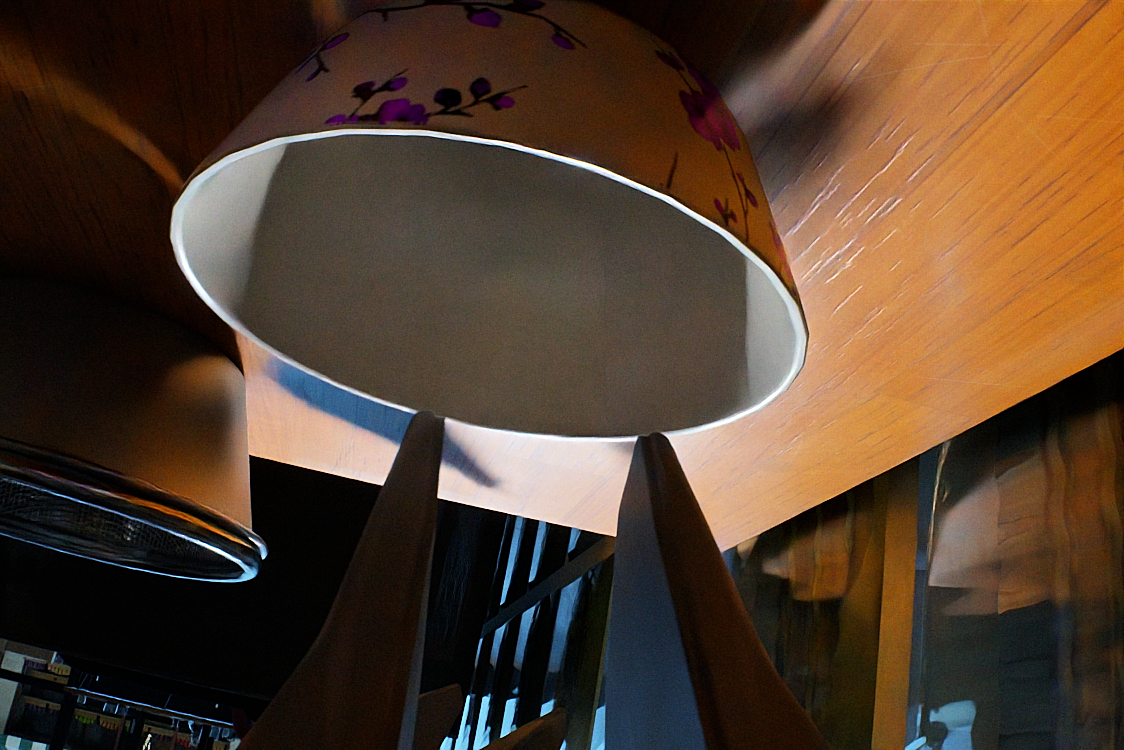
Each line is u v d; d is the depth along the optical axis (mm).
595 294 189
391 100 107
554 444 353
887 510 347
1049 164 164
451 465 401
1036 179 168
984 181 172
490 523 886
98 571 829
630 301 185
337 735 61
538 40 117
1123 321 207
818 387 269
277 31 166
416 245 187
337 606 70
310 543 864
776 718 68
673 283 178
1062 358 229
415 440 86
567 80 113
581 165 105
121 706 7872
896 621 321
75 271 278
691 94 126
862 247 200
